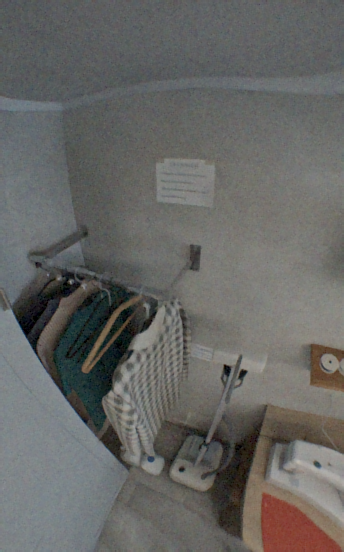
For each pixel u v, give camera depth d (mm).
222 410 669
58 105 688
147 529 1116
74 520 768
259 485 784
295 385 993
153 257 941
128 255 992
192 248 840
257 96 490
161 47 314
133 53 334
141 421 666
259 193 645
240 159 615
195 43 300
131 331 1286
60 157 824
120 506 1199
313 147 503
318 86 407
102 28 262
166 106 604
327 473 629
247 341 970
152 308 1107
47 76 406
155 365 793
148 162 734
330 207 567
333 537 688
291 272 729
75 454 691
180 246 861
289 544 666
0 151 572
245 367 603
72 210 982
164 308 778
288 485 723
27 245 802
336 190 534
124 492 1271
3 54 331
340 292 678
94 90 602
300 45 304
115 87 600
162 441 1646
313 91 416
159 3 227
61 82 457
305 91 422
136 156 738
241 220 714
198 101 562
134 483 1330
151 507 1199
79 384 795
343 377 672
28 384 460
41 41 292
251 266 783
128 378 616
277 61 350
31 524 542
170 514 1169
